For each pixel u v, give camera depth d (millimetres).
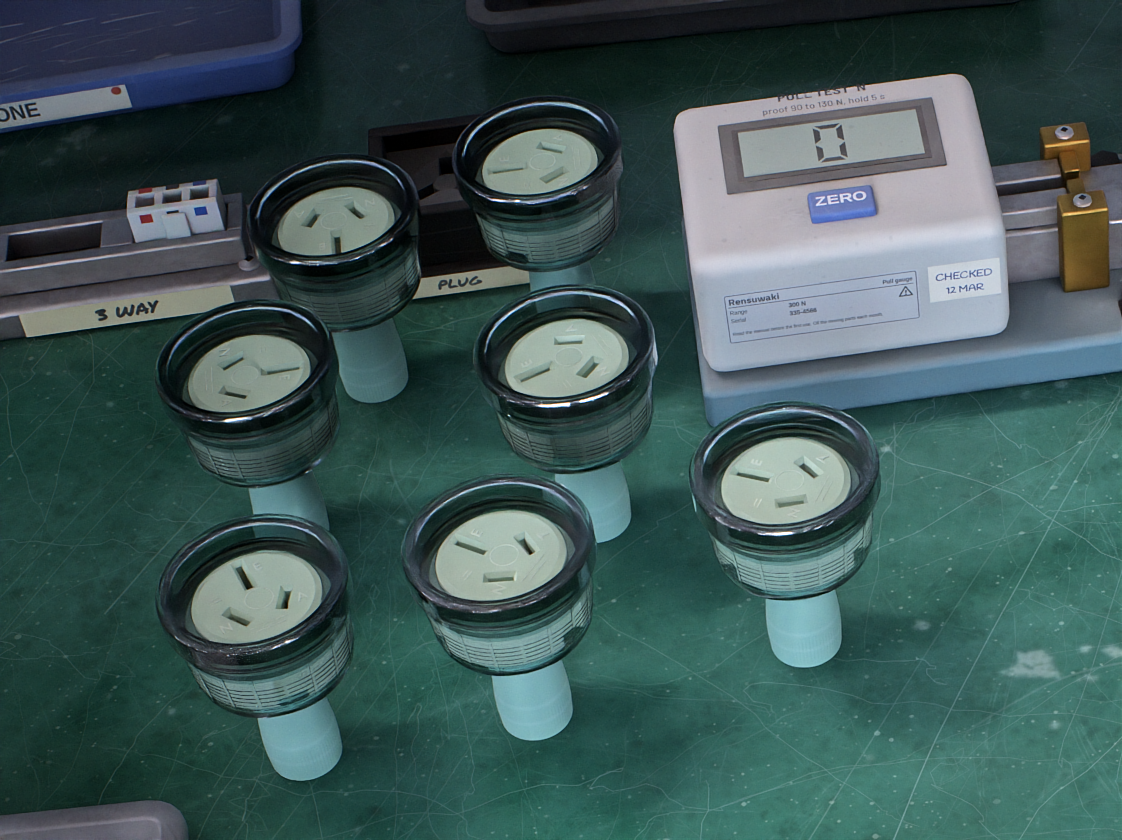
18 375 980
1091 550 901
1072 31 1065
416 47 1082
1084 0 1077
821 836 836
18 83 1046
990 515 913
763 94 1052
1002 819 836
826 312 919
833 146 930
